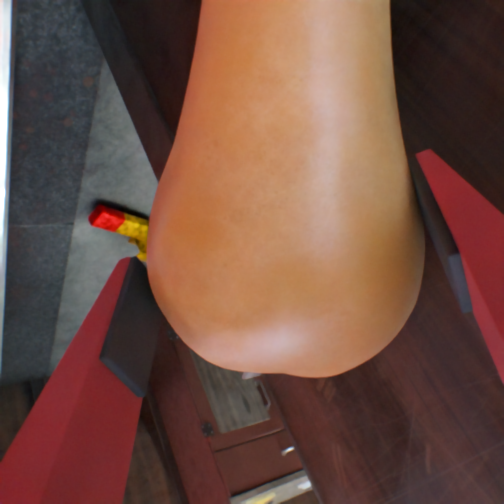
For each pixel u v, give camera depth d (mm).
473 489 131
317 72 85
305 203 90
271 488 1857
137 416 109
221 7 88
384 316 100
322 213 90
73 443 88
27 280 1706
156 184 1602
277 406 213
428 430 142
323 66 85
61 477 83
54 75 1181
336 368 107
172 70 272
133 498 2071
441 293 135
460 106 126
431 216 91
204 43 94
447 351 135
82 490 87
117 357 105
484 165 122
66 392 96
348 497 174
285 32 83
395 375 151
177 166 102
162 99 287
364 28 86
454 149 128
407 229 100
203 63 94
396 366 151
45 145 1320
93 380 99
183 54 259
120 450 100
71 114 1280
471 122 124
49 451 85
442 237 86
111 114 1331
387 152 95
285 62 85
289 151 88
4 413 2101
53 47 1130
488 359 125
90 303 1965
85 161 1417
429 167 100
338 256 92
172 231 101
